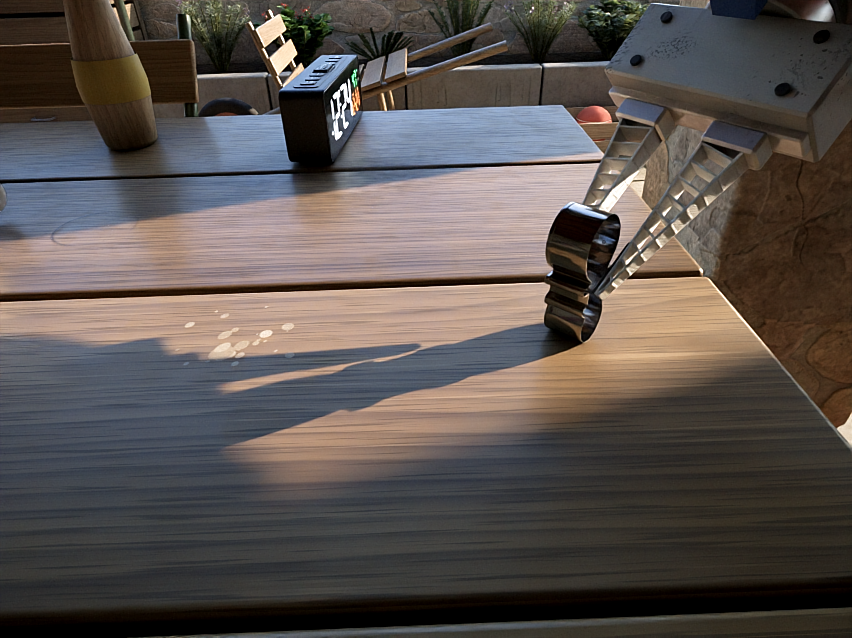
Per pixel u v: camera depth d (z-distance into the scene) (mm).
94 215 466
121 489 234
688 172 286
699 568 199
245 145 609
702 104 285
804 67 249
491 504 224
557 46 3325
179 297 357
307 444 252
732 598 194
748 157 267
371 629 186
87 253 410
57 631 193
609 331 316
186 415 269
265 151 591
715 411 263
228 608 192
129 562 207
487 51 2221
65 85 740
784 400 268
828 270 898
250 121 686
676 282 357
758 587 194
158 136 644
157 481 237
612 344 306
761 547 205
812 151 262
